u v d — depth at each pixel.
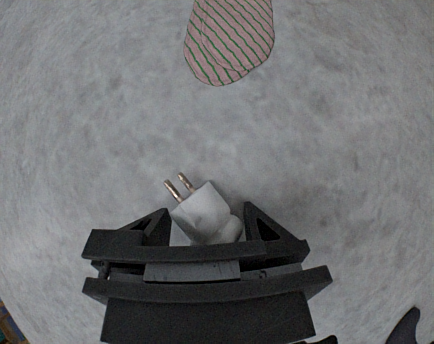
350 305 0.140
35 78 0.156
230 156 0.145
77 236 0.153
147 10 0.148
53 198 0.154
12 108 0.159
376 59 0.137
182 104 0.147
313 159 0.142
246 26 0.139
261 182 0.144
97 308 0.153
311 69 0.141
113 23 0.150
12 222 0.160
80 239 0.153
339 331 0.140
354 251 0.140
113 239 0.076
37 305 0.160
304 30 0.141
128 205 0.150
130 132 0.149
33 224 0.157
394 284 0.136
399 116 0.136
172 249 0.072
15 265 0.161
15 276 0.162
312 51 0.141
